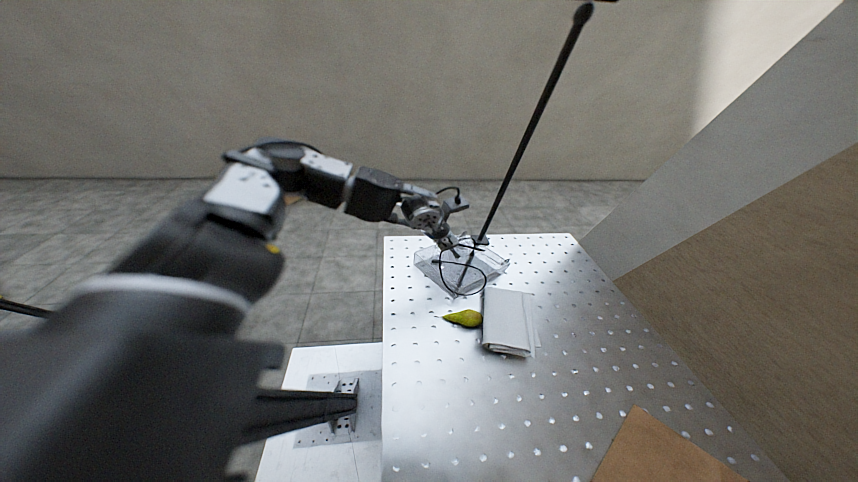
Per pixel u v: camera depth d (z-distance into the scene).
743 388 0.507
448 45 1.662
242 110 1.924
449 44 1.657
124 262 0.154
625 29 1.657
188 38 1.534
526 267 0.758
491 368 0.523
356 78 1.791
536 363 0.536
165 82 1.726
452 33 1.608
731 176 0.507
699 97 2.104
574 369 0.534
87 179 2.343
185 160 2.263
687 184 0.584
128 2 1.383
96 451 0.089
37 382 0.087
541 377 0.515
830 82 0.387
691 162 0.574
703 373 0.574
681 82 1.985
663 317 0.655
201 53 1.602
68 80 1.675
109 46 1.539
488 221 0.740
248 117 1.973
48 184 2.244
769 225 0.459
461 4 1.491
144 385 0.107
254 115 1.963
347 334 1.299
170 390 0.118
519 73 1.841
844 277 0.385
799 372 0.434
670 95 2.071
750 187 0.481
